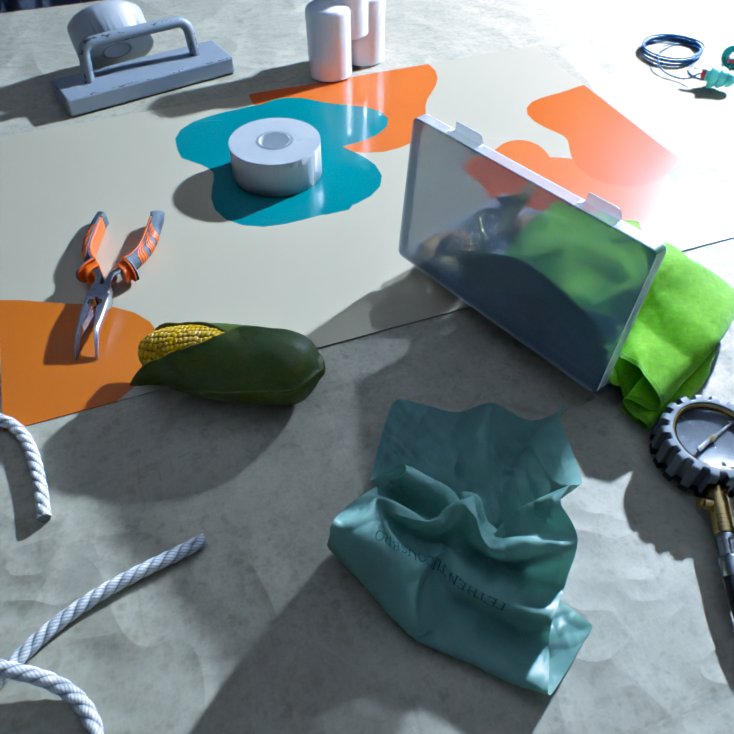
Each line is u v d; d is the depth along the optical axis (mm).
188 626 415
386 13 1057
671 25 1028
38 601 426
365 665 400
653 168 759
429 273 597
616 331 470
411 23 1031
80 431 514
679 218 696
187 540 454
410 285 626
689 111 850
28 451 491
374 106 854
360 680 395
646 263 429
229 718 381
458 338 582
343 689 391
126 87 847
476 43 983
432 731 377
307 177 719
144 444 507
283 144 744
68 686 382
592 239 452
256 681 394
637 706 386
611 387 545
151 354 508
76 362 560
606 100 869
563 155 777
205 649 406
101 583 434
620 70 926
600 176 748
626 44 982
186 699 387
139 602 425
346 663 401
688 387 515
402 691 391
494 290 544
